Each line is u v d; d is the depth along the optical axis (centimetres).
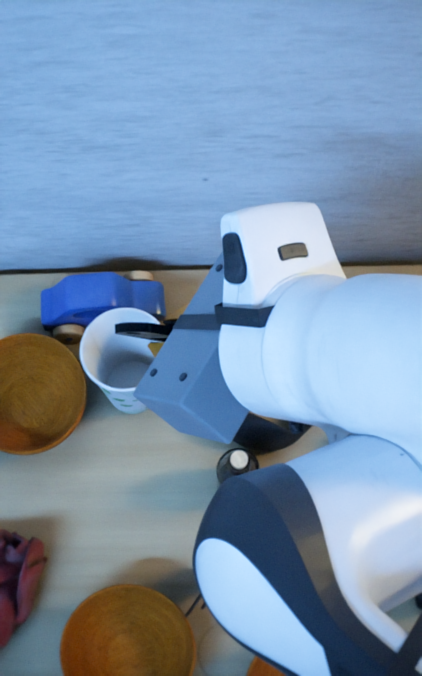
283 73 78.3
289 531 48.3
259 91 80.5
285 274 60.6
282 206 62.1
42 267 109.9
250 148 88.3
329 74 78.3
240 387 61.1
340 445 54.7
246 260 60.0
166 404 65.7
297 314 56.8
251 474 52.3
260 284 59.7
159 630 91.4
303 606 47.2
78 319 101.5
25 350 101.0
